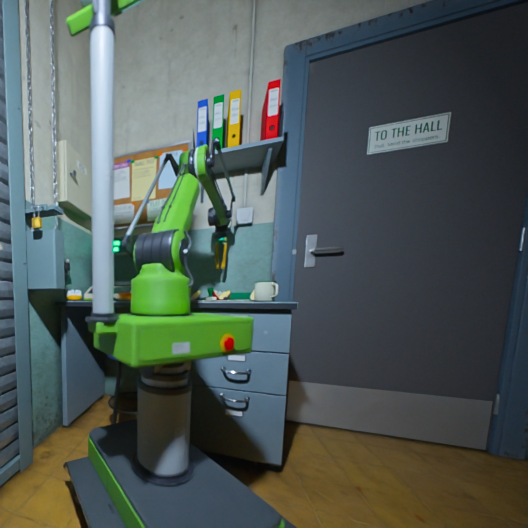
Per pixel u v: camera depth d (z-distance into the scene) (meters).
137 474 0.728
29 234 1.097
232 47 1.470
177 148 1.619
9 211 1.006
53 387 1.407
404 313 1.303
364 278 1.349
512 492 0.981
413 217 1.259
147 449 0.716
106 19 0.533
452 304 1.236
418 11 1.174
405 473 1.087
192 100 1.572
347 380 1.416
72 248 1.540
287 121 1.391
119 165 1.767
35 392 1.263
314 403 1.482
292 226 1.425
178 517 0.587
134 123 1.714
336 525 0.836
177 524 0.568
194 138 1.453
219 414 1.118
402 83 1.230
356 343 1.386
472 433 1.250
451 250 1.221
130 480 0.706
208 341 0.614
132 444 0.881
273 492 0.979
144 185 1.716
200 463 0.780
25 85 1.122
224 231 1.426
